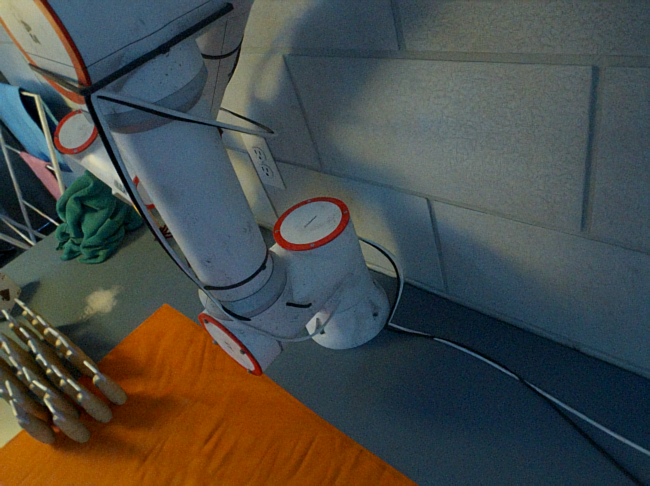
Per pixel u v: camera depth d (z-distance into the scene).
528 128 0.493
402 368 0.721
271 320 0.604
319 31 0.595
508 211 0.586
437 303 0.793
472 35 0.467
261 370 0.625
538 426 0.605
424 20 0.490
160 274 1.072
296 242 0.672
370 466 0.626
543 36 0.424
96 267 1.168
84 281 1.138
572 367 0.648
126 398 0.826
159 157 0.428
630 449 0.557
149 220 0.436
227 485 0.663
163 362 0.869
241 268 0.546
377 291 0.783
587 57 0.415
